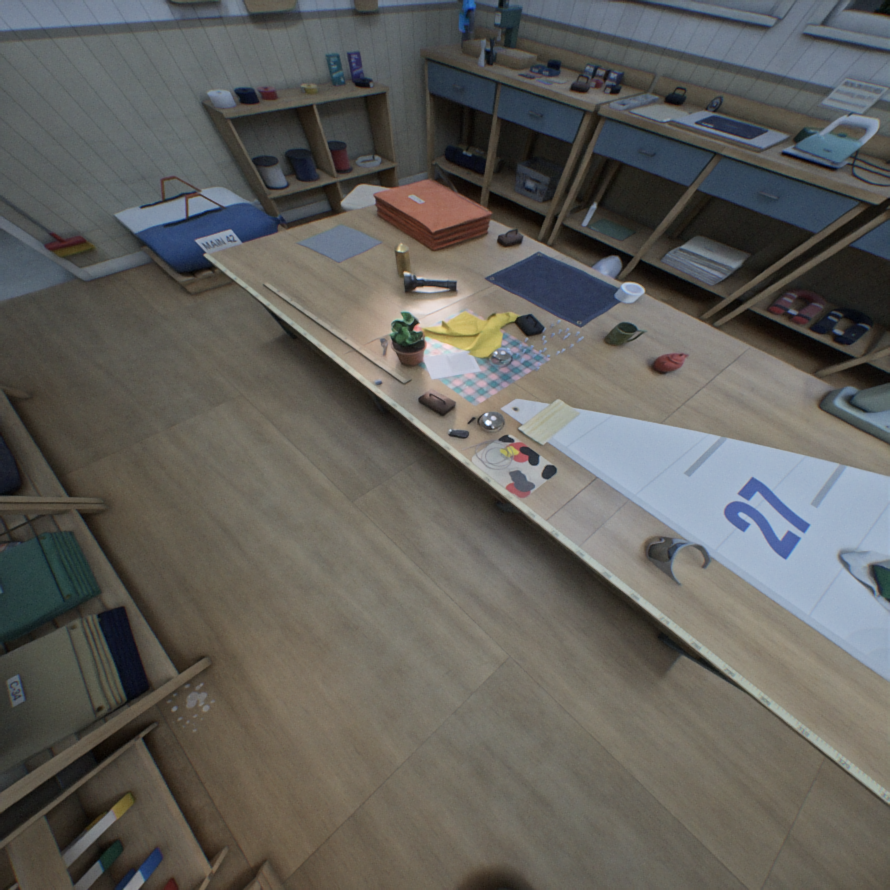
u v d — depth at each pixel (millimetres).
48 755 846
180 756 950
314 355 1752
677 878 878
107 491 1329
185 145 1728
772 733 1042
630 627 1174
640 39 1602
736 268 1811
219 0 1391
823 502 830
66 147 1498
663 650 1143
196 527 1275
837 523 803
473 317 1114
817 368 1890
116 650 918
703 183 1540
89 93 1412
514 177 2482
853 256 1678
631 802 947
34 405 1514
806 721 604
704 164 1487
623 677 1098
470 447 861
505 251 1328
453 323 1094
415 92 2175
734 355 1086
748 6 1351
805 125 1459
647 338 1108
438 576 1228
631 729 1030
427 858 874
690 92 1616
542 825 915
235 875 843
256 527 1286
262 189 1973
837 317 1748
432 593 1198
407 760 969
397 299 1146
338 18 1671
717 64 1502
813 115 1432
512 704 1047
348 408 1591
